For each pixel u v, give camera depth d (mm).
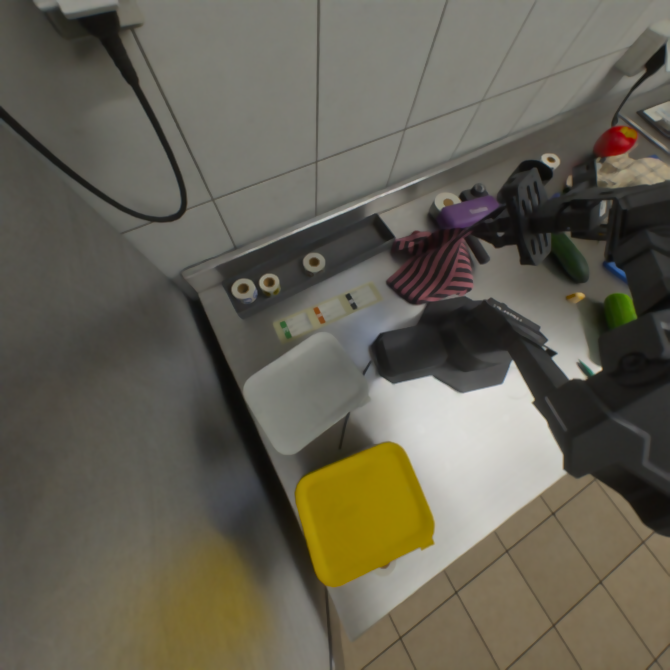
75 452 138
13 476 107
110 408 178
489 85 493
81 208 279
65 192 263
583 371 521
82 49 225
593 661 1042
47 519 111
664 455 130
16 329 140
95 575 118
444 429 475
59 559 108
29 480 112
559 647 1052
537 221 368
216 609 180
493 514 434
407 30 340
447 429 475
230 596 201
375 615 386
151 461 191
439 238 542
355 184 547
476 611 1080
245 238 525
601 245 625
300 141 401
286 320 531
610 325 538
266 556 295
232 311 535
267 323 529
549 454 468
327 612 417
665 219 223
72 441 140
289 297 550
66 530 116
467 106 514
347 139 440
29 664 87
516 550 1154
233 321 528
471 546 418
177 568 165
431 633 1051
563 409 155
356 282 568
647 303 179
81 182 254
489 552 1148
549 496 1229
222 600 191
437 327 528
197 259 509
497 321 365
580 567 1142
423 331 477
